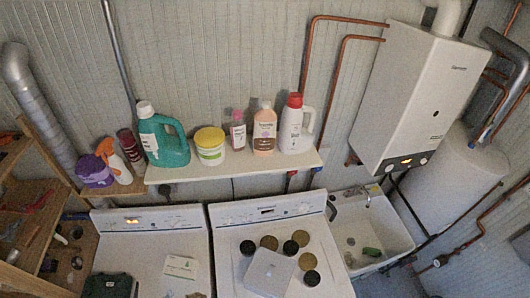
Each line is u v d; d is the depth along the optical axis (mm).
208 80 775
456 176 921
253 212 1138
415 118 731
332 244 1107
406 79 672
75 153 794
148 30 609
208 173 787
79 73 632
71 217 1083
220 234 1136
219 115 886
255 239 1120
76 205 1094
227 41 694
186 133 912
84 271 877
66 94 665
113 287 777
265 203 1134
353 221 1598
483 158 848
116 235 1053
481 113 1098
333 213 1286
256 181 1221
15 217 701
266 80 822
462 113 1225
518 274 798
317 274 900
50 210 769
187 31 643
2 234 600
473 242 1105
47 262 816
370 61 840
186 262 946
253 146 851
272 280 826
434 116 746
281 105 912
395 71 720
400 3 681
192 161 829
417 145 857
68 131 767
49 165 778
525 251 730
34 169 848
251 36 698
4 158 559
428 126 784
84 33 554
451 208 1007
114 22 562
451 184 956
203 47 690
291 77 832
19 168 820
